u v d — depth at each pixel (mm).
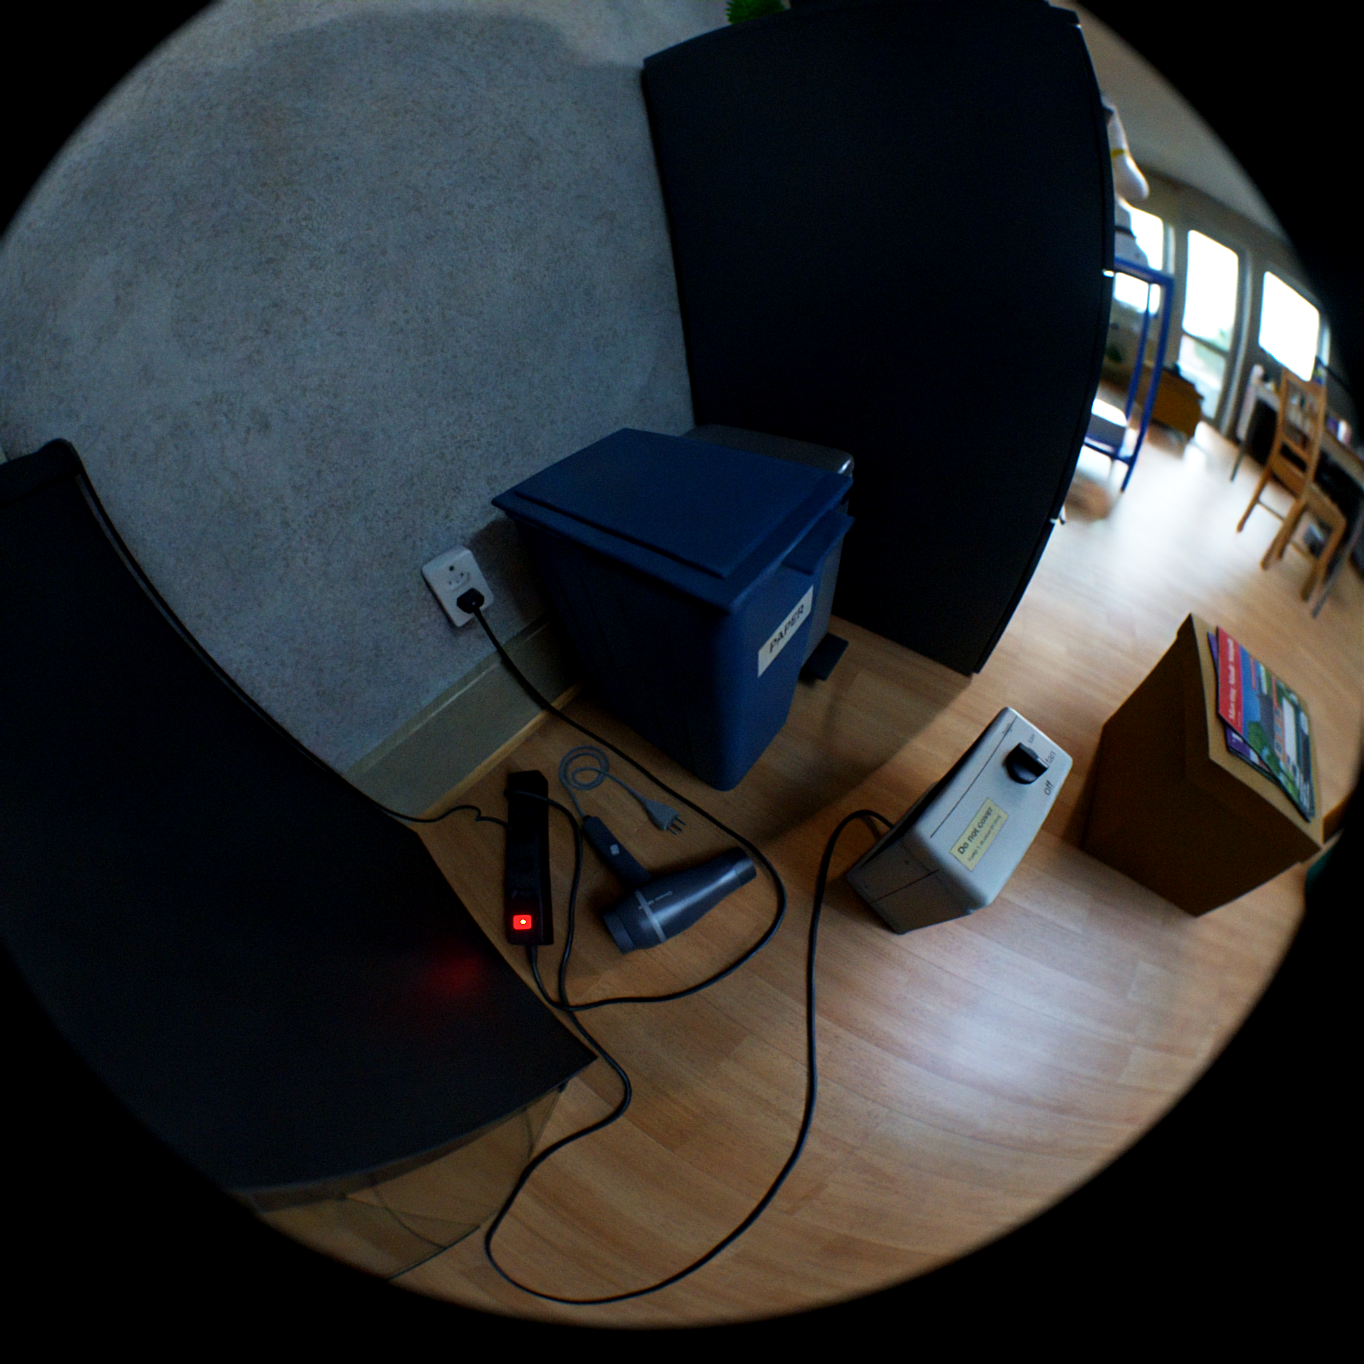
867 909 406
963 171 218
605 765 637
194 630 286
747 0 159
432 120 230
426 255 326
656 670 440
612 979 396
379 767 501
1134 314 1645
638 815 572
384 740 521
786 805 543
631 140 394
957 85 135
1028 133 128
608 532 360
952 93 148
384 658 487
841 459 509
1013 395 352
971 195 234
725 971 383
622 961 414
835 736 608
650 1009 361
